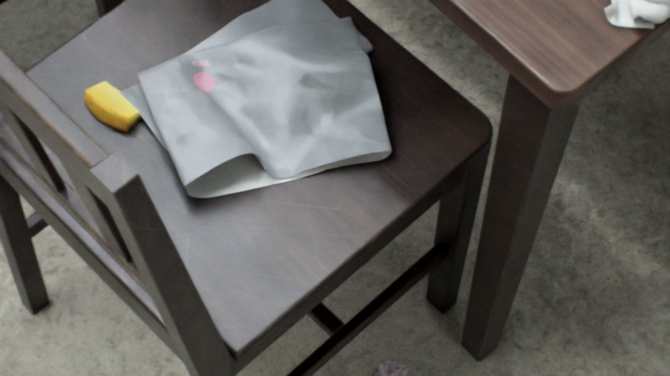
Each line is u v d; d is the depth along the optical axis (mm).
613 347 1855
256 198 1453
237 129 1459
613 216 1956
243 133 1487
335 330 1657
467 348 1843
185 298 1184
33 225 1722
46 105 1010
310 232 1434
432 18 2127
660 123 2036
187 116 1454
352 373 1834
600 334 1865
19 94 1016
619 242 1935
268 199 1453
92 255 1422
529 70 1179
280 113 1486
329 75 1488
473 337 1798
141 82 1492
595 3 1213
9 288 1891
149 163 1473
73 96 1515
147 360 1840
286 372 1834
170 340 1415
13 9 2130
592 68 1178
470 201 1606
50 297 1885
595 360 1845
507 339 1860
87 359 1840
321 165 1470
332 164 1470
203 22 1567
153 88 1483
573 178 1987
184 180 1421
